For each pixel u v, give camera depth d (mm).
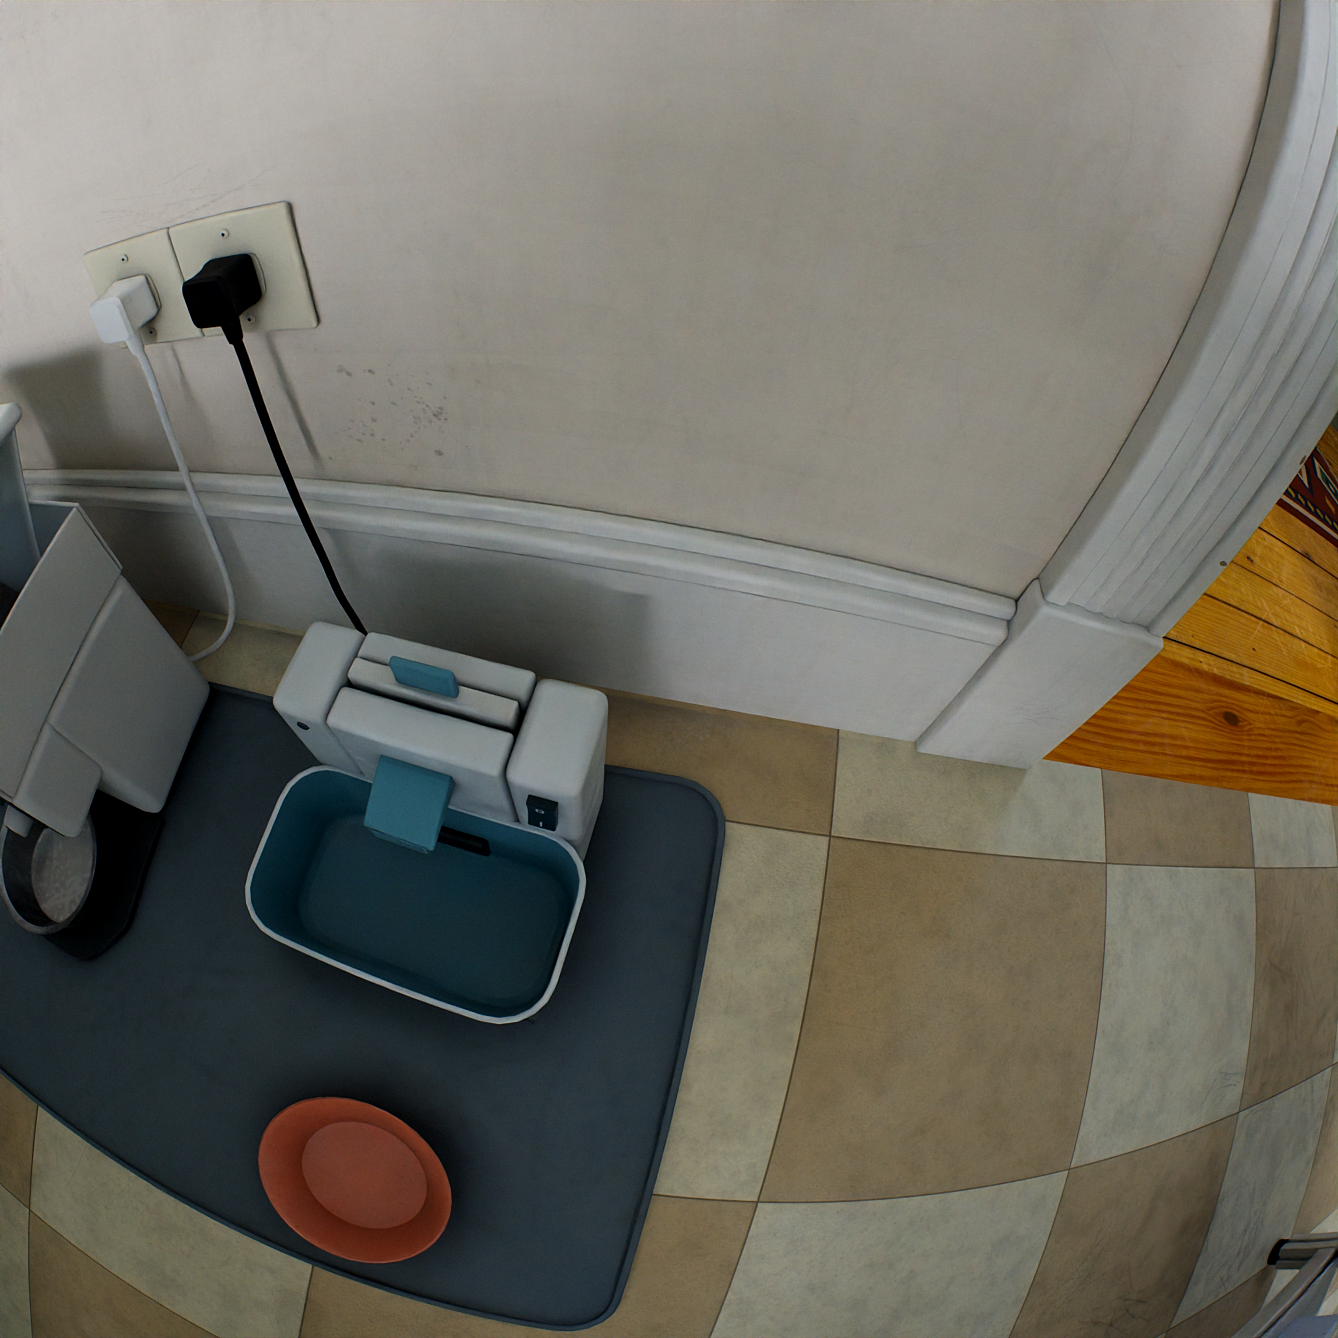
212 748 532
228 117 201
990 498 320
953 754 515
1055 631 355
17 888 419
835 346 275
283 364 349
